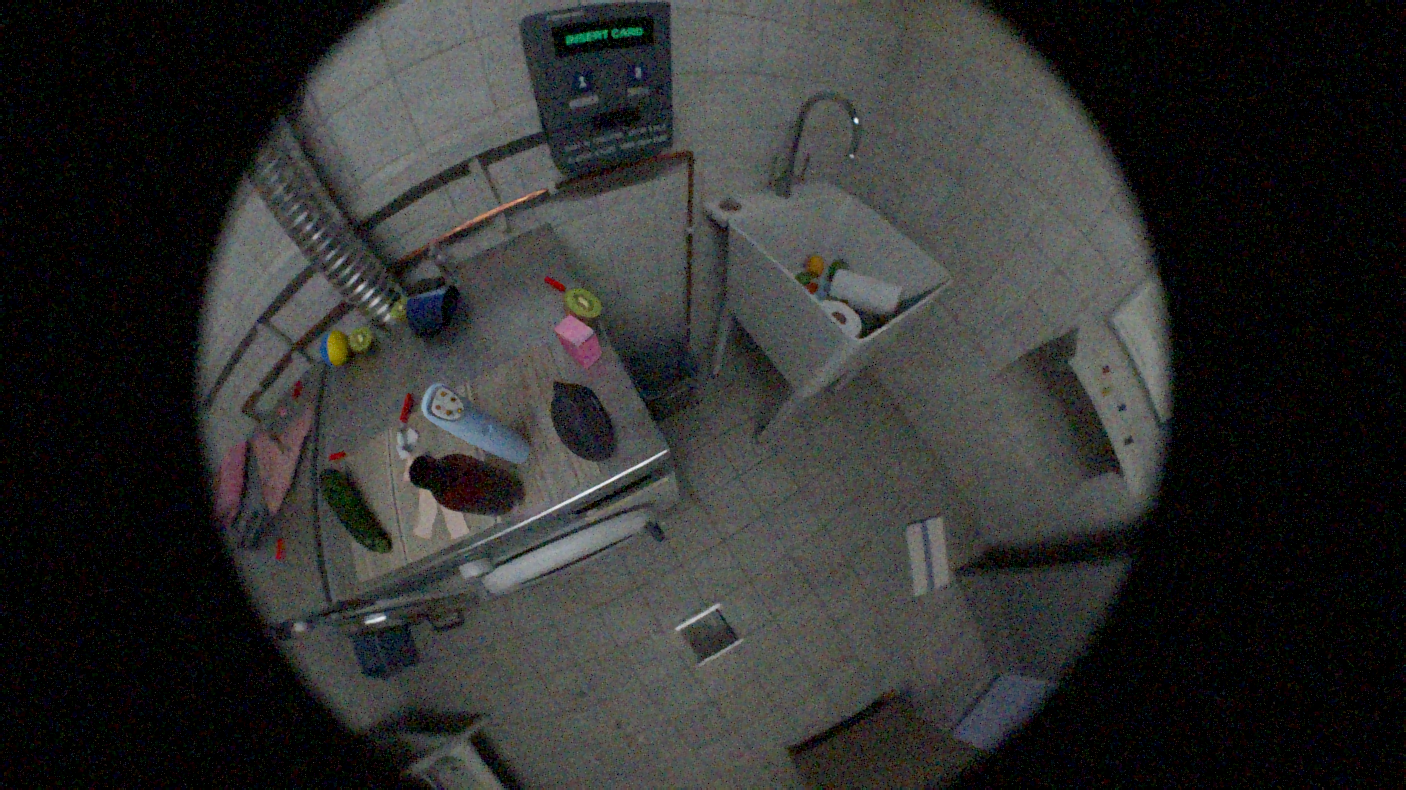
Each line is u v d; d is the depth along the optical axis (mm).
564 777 524
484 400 355
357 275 319
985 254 684
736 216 739
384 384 369
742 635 929
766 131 654
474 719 626
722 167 709
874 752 409
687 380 1109
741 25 365
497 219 509
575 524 428
